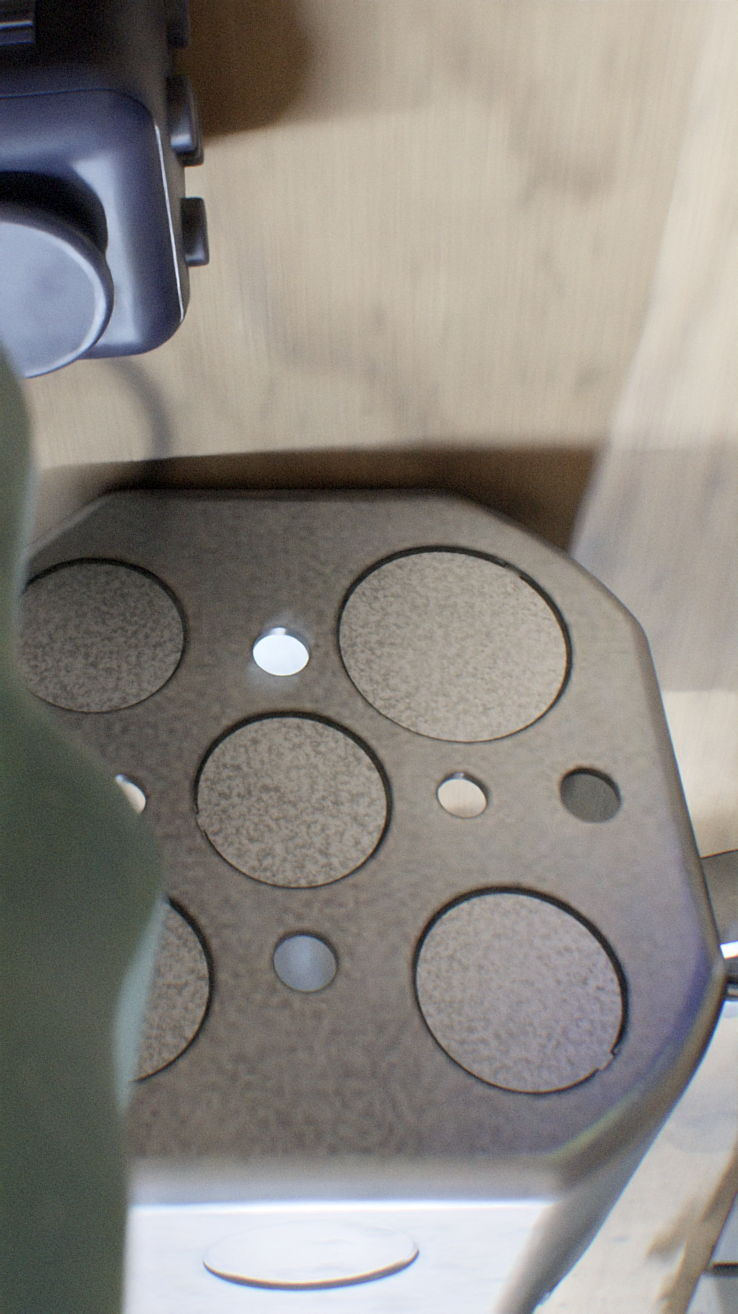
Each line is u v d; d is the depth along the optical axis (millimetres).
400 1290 203
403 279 209
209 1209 181
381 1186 181
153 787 206
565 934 198
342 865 202
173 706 213
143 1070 187
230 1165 181
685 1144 433
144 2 158
